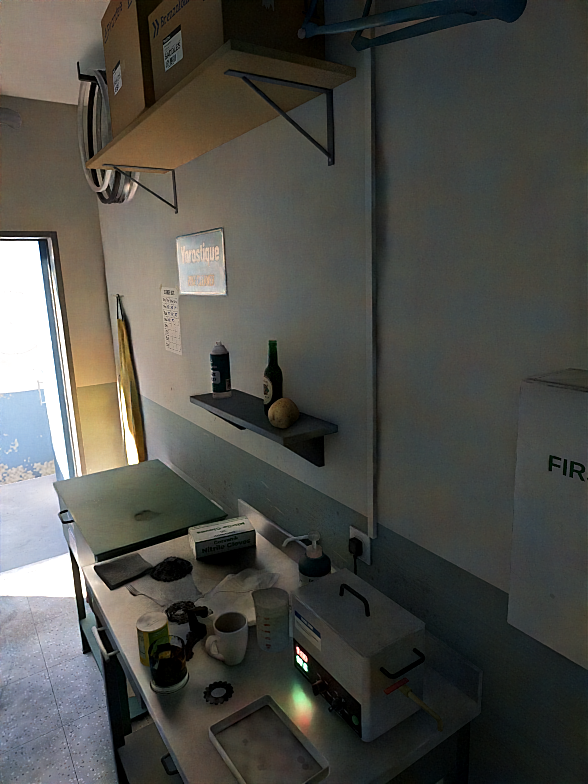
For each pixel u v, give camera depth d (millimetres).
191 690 1209
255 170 1612
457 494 1123
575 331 860
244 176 1673
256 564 1726
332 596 1188
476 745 1183
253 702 1139
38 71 2516
